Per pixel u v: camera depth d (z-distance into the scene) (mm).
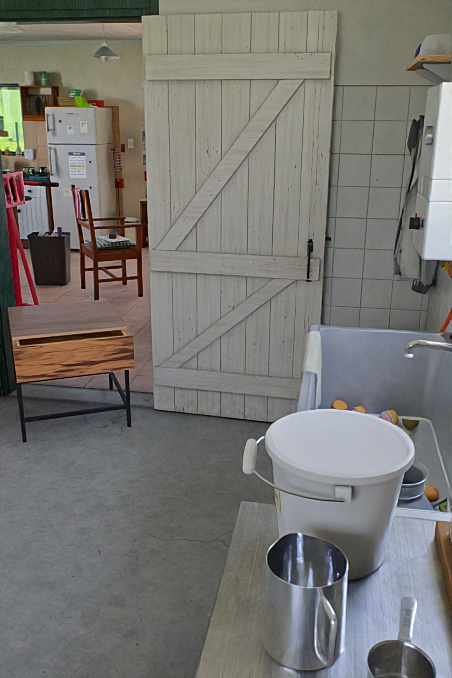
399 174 3081
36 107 8115
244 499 2805
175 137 3147
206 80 3029
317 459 930
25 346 2977
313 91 2934
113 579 2308
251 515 1131
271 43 2912
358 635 867
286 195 3107
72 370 3089
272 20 2882
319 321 3264
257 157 3084
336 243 3234
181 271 3335
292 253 3189
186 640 2039
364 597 937
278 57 2905
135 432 3404
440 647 848
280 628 804
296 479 923
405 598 863
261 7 2955
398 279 3239
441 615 904
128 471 3023
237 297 3328
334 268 3275
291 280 3214
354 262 3249
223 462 3110
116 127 8185
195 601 2205
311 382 1823
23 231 8218
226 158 3102
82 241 6171
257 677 800
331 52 2866
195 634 2063
